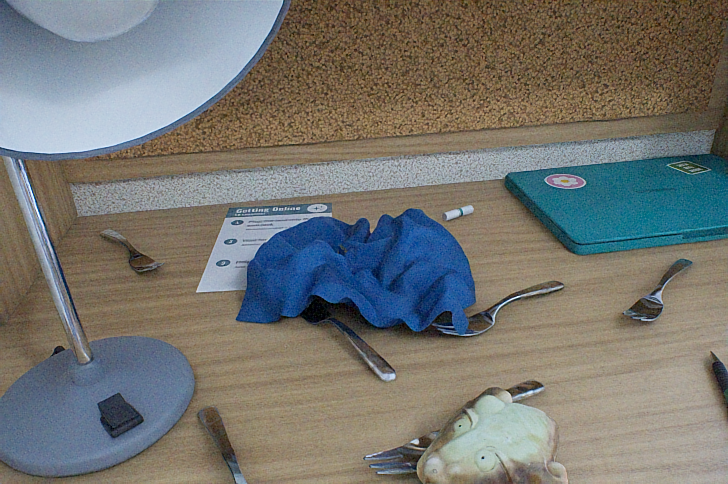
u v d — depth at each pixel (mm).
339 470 411
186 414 465
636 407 454
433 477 376
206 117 763
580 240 656
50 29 204
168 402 453
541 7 760
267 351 532
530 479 370
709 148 911
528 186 796
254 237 732
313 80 761
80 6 195
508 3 752
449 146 835
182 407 458
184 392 465
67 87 246
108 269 675
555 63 796
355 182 853
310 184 844
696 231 680
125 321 582
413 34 753
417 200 816
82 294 630
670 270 603
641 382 479
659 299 570
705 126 879
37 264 669
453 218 757
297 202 825
